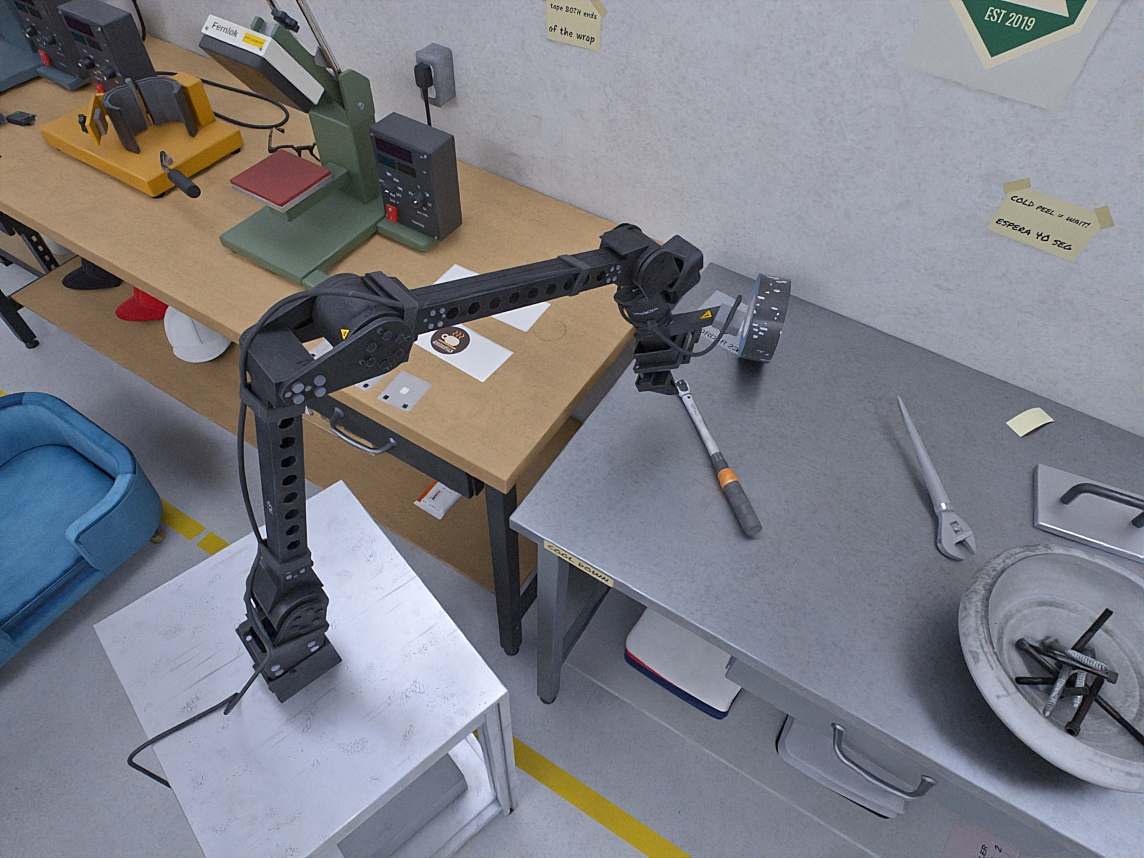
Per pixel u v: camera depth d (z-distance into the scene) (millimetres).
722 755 1484
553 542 1027
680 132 1279
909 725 892
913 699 912
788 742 1449
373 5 1453
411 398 1178
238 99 1722
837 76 1079
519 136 1480
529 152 1494
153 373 2046
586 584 1923
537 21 1282
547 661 1497
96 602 1832
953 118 1034
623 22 1199
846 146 1141
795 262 1333
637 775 1638
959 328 1247
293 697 954
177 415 2208
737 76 1159
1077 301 1113
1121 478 1142
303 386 620
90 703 1682
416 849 1400
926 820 1426
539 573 1205
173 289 1311
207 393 2010
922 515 1082
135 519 1769
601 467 1110
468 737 1541
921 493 1107
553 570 1166
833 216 1232
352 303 648
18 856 1491
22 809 1543
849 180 1176
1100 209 1011
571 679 1766
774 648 945
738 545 1037
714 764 1660
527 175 1539
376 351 656
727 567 1014
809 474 1119
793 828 1586
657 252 890
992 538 1063
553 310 1321
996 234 1110
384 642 1005
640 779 1634
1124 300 1076
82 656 1747
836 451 1150
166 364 2069
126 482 1725
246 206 1470
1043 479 1116
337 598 1042
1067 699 906
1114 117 934
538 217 1491
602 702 1735
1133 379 1148
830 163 1173
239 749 912
